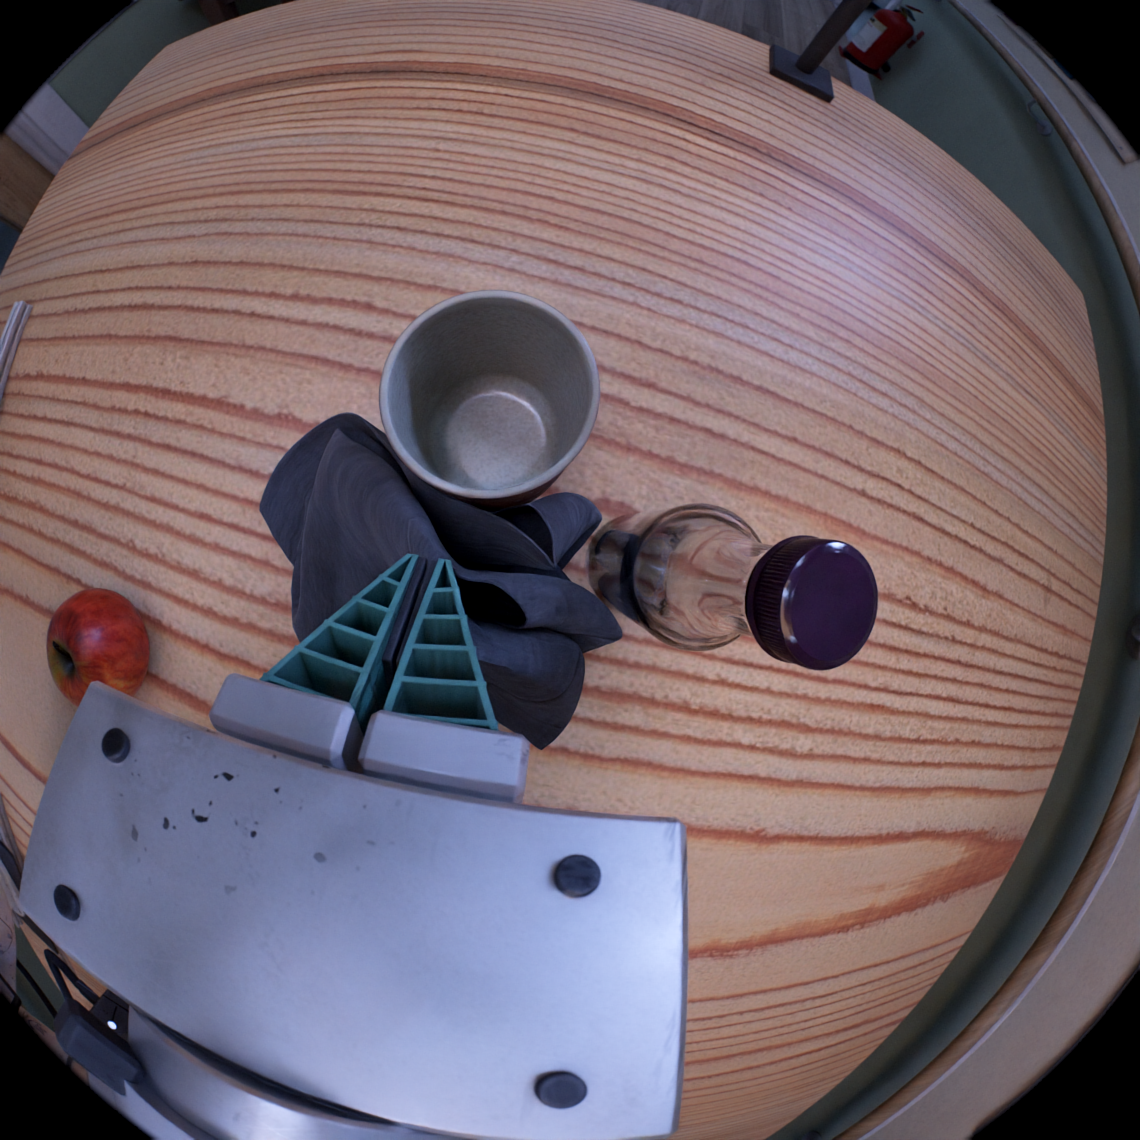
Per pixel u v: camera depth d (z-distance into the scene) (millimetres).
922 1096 226
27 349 204
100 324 216
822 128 262
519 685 177
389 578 118
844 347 269
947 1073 228
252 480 239
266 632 243
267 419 238
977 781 303
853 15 144
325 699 84
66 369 214
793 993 296
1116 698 330
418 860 58
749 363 263
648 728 266
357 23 216
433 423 233
